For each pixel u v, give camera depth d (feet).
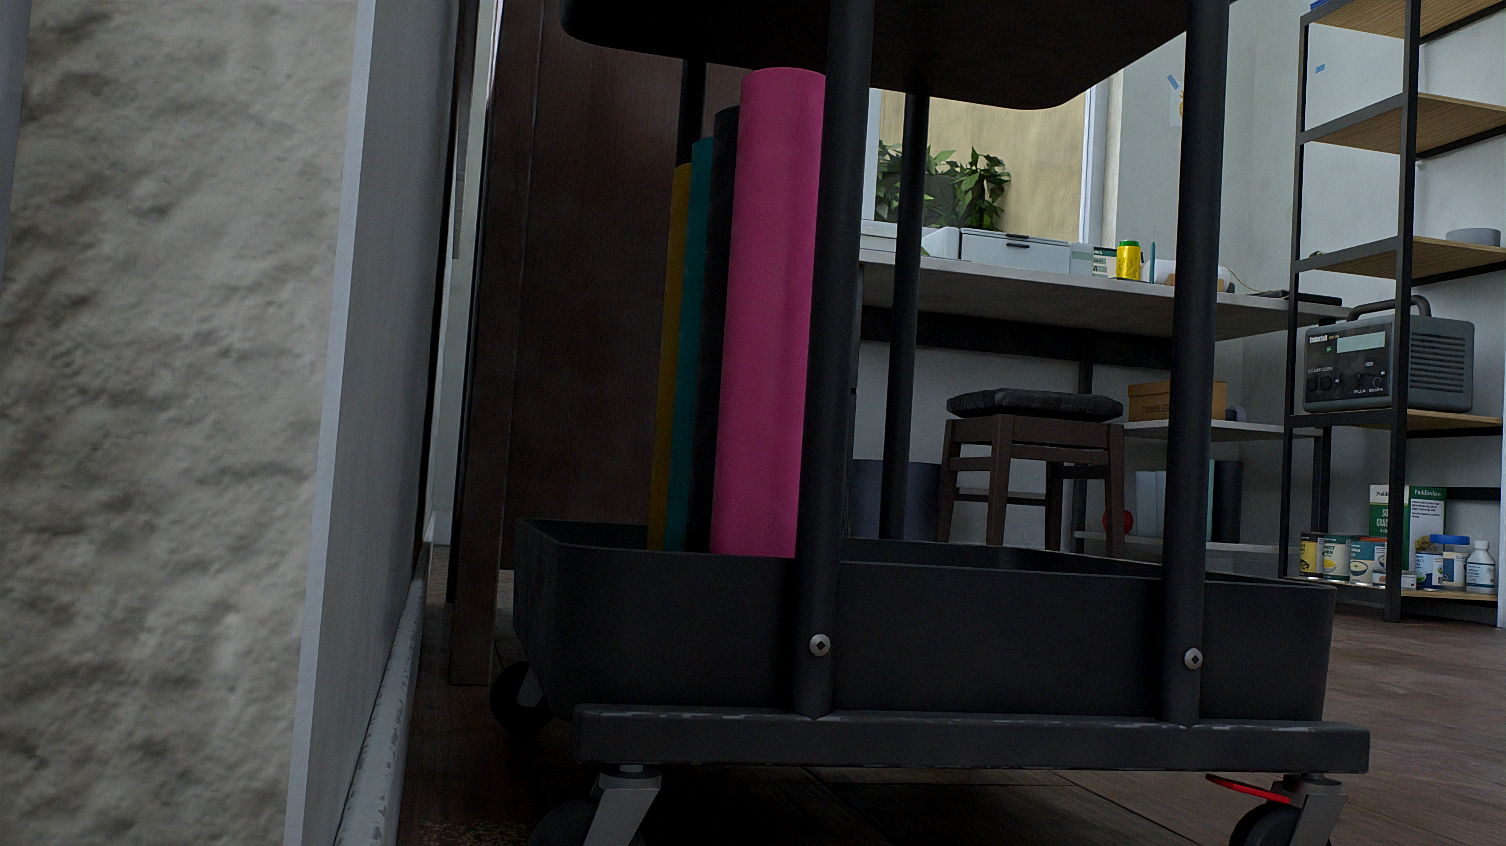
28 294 0.703
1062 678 1.900
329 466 0.739
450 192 5.347
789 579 1.794
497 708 2.859
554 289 3.627
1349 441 10.809
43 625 0.697
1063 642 1.900
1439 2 9.590
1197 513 1.883
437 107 2.289
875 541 3.088
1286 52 12.080
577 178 3.658
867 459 10.382
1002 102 3.161
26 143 0.706
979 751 1.779
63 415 0.705
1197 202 1.916
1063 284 9.555
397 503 1.897
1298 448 11.447
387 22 0.871
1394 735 3.713
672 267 2.541
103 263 0.713
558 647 1.777
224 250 0.730
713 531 1.938
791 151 1.927
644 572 1.742
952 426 9.795
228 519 0.724
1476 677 5.482
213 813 0.715
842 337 1.758
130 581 0.709
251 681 0.723
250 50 0.738
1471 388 9.010
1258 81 12.475
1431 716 4.169
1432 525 9.537
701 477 2.114
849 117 1.775
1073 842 2.250
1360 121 9.327
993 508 8.865
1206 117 1.923
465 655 3.487
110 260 0.714
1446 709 4.368
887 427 3.150
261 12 0.741
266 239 0.736
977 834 2.261
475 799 2.269
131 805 0.704
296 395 0.736
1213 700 1.963
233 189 0.733
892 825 2.284
